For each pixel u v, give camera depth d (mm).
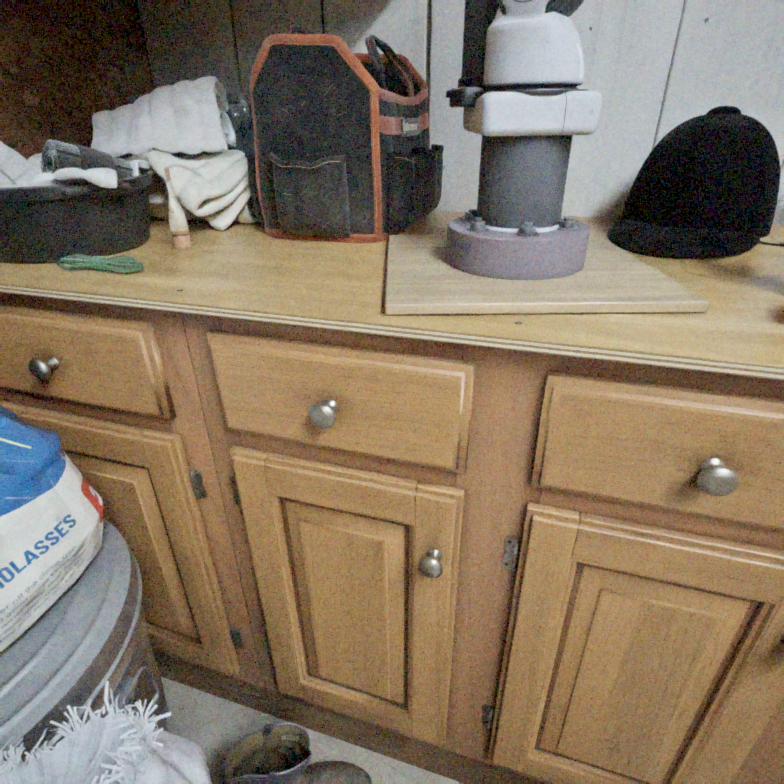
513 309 501
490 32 515
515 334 463
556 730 723
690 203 690
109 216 718
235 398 606
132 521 800
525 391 506
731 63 801
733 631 553
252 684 977
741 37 784
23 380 716
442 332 476
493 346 467
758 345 434
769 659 543
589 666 634
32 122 871
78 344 646
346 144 726
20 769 427
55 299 650
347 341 544
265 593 777
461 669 748
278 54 707
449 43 905
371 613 721
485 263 570
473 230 582
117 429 713
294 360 552
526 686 689
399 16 909
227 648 906
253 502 685
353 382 542
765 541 502
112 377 656
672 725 638
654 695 623
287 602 772
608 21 824
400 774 924
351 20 935
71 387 691
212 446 688
